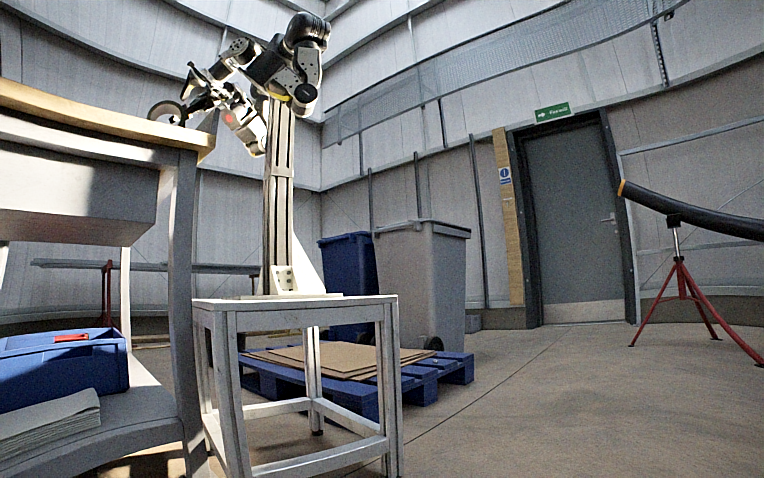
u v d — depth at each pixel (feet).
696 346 5.068
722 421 2.661
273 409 3.141
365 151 17.129
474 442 2.991
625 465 2.087
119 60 11.041
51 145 1.768
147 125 2.105
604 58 9.494
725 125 6.814
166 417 2.202
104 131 1.949
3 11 9.355
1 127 1.625
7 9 9.354
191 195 2.488
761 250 6.957
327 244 8.666
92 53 10.520
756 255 6.991
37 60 9.527
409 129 15.326
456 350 7.208
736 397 3.135
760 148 7.108
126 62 11.202
